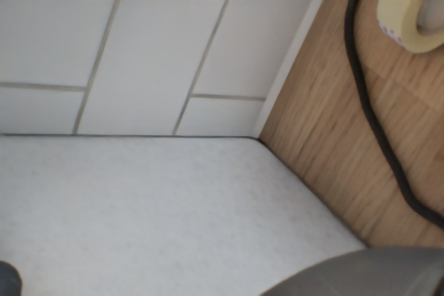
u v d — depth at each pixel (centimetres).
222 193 43.9
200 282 35.5
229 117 49.5
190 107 46.7
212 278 36.2
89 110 42.2
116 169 41.6
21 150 39.6
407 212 42.0
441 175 40.2
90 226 36.0
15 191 36.2
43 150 40.4
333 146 46.4
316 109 47.5
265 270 38.6
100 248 34.8
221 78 46.7
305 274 6.3
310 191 48.7
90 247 34.6
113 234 36.2
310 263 40.9
